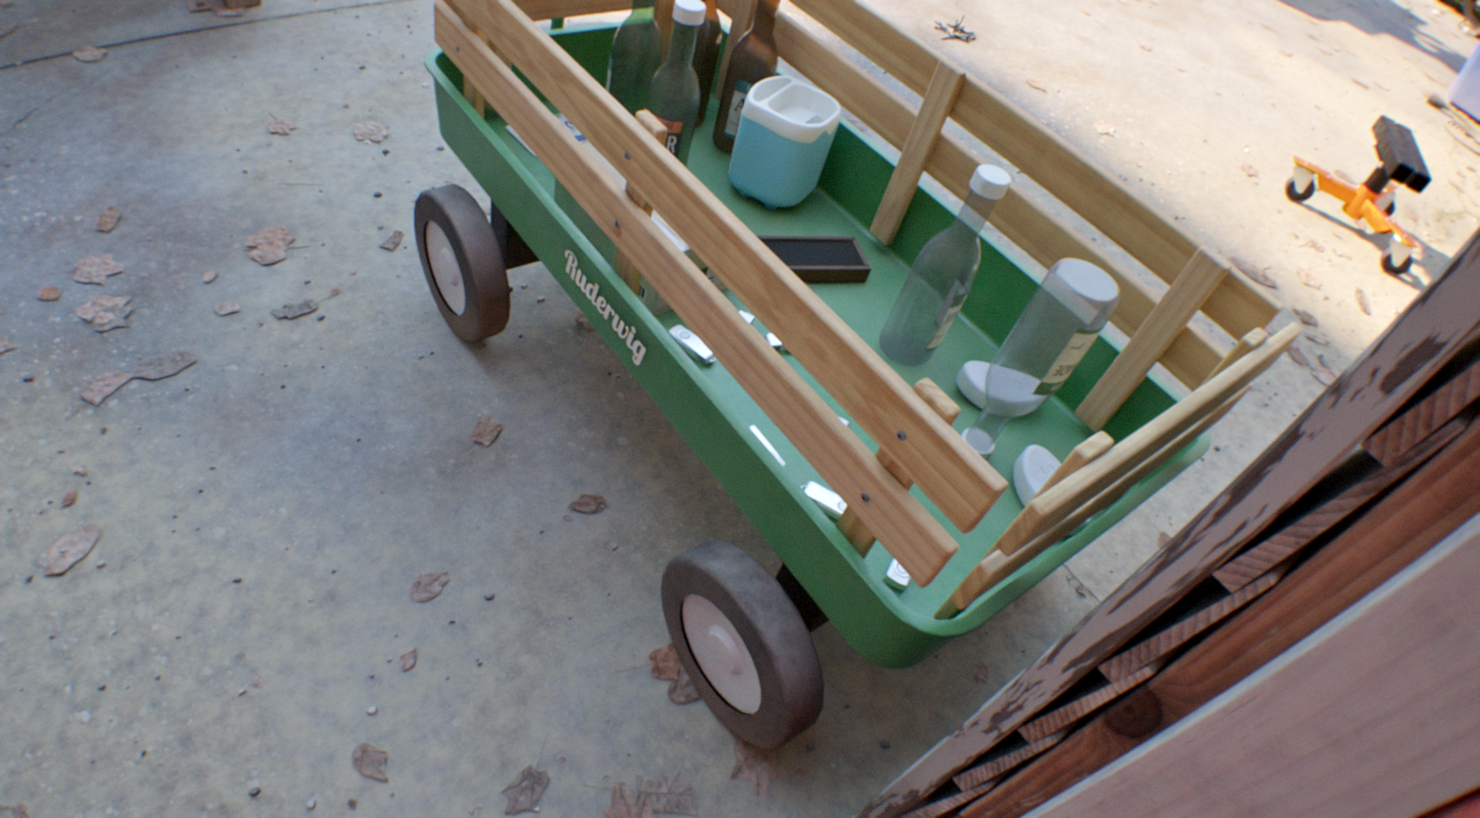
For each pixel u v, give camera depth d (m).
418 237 1.098
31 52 1.383
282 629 0.818
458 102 0.908
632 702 0.840
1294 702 0.298
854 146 1.034
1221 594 0.348
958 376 0.881
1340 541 0.285
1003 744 0.522
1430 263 1.903
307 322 1.088
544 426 1.050
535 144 0.815
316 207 1.239
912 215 0.996
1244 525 0.314
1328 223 1.902
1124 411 0.854
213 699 0.759
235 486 0.911
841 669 0.908
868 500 0.584
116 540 0.839
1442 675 0.249
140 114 1.314
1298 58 2.760
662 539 0.973
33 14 1.468
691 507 1.011
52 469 0.875
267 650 0.801
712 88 1.209
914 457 0.533
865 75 0.971
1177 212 1.756
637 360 0.786
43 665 0.740
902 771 0.845
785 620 0.713
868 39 0.944
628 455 1.045
